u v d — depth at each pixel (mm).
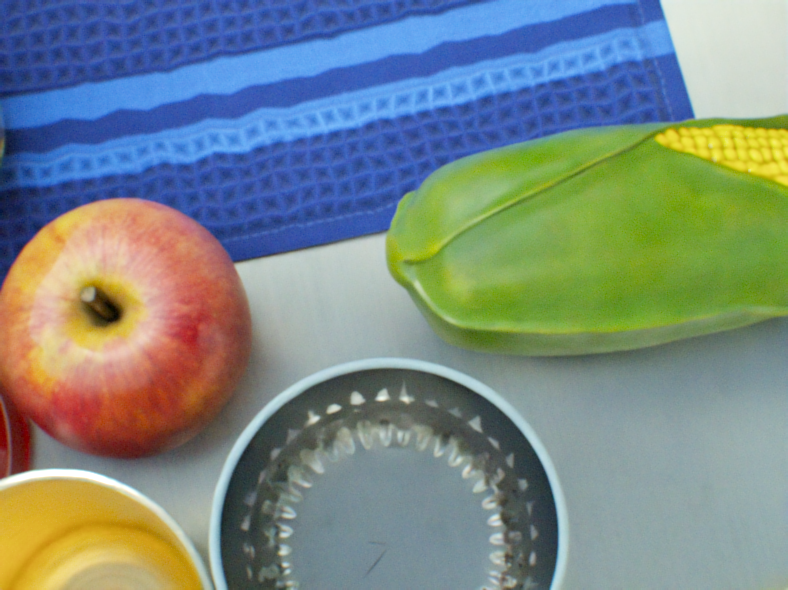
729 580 476
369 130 495
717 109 499
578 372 486
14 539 434
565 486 480
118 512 434
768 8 504
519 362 486
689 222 434
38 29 499
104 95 496
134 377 420
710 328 455
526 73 498
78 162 493
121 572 470
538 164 435
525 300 432
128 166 493
